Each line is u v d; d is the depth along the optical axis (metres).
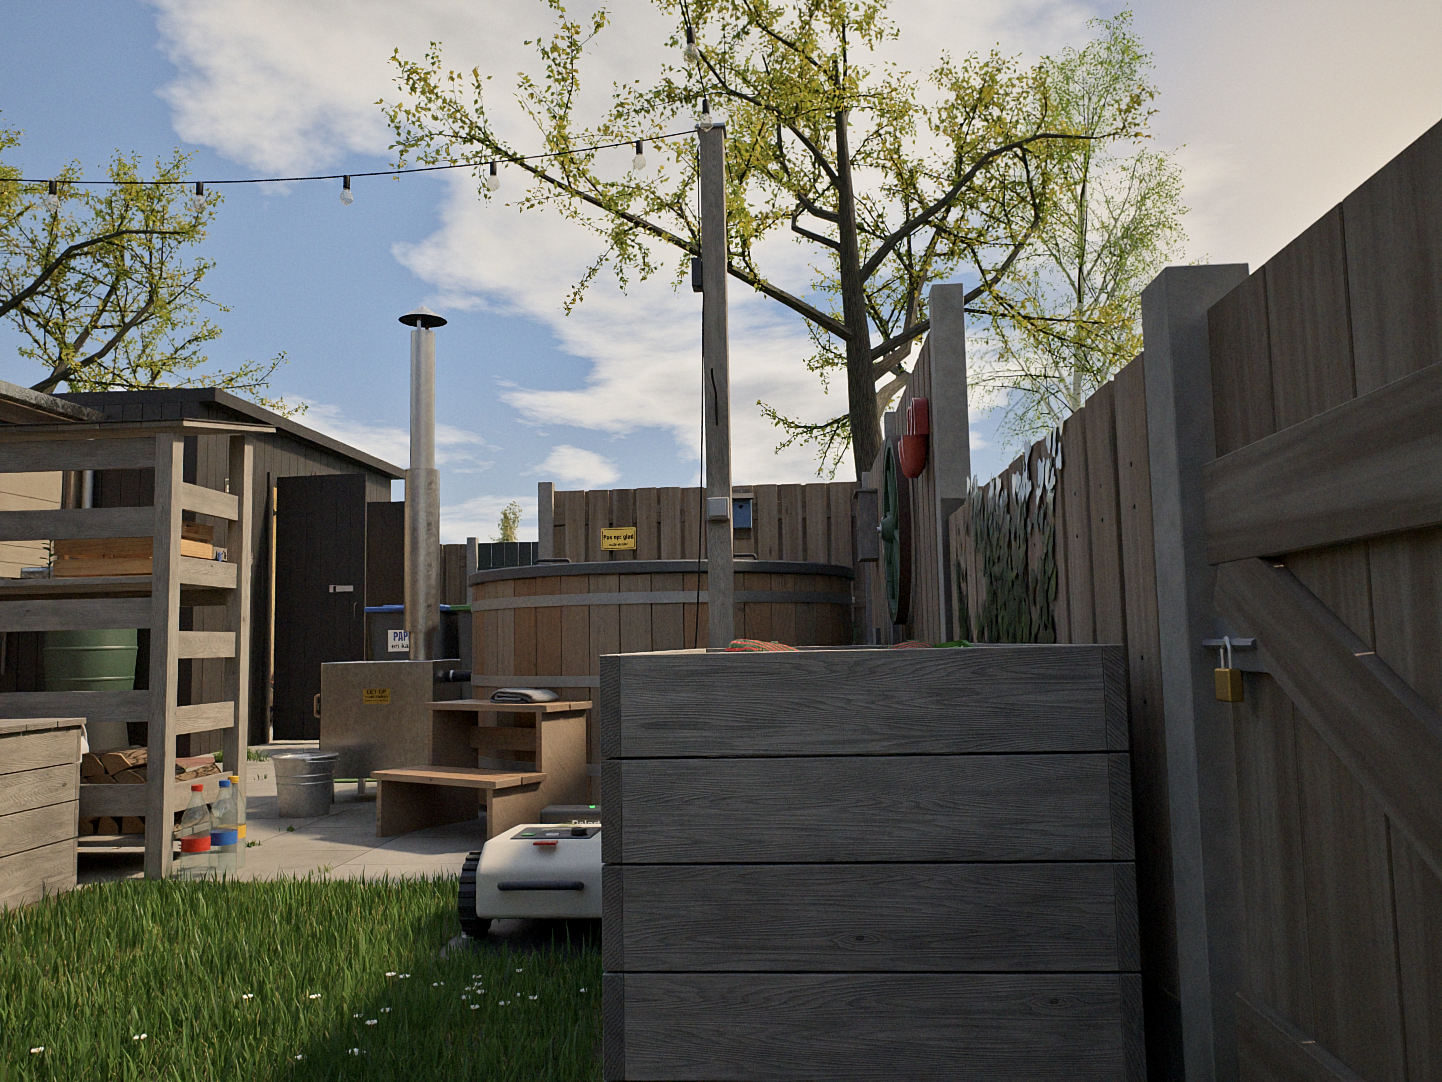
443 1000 2.139
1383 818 0.936
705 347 3.610
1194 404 1.306
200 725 3.717
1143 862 1.553
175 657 3.545
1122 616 1.631
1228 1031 1.240
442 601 11.204
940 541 3.470
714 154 3.668
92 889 3.268
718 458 3.573
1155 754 1.487
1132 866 1.407
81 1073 1.817
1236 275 1.317
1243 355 1.200
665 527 7.508
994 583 2.646
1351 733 0.949
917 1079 1.402
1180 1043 1.439
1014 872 1.417
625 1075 1.429
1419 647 0.874
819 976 1.422
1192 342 1.313
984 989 1.406
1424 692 0.869
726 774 1.455
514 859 2.600
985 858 1.421
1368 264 0.936
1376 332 0.926
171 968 2.356
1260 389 1.159
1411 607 0.884
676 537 7.496
